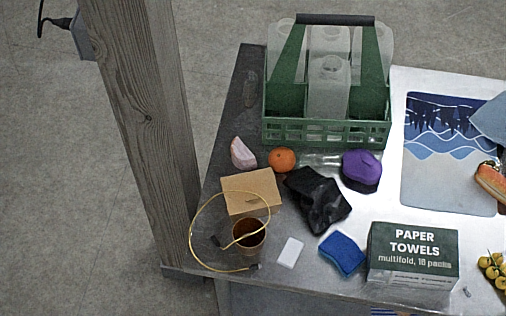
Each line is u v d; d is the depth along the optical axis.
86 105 3.080
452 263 1.653
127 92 1.661
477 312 1.685
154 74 1.579
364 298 1.704
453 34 3.270
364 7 3.358
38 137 2.998
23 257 2.720
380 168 1.837
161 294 2.641
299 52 1.755
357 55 1.776
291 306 2.349
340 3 3.371
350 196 1.845
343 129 1.925
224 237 1.788
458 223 1.803
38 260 2.714
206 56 3.214
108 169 2.916
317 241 1.781
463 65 3.178
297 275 1.735
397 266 1.651
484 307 1.691
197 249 1.772
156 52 1.521
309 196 1.777
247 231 1.765
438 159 1.896
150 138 1.824
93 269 2.693
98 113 3.058
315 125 1.948
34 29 3.301
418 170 1.880
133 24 1.443
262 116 1.814
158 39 1.521
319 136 1.890
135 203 2.835
